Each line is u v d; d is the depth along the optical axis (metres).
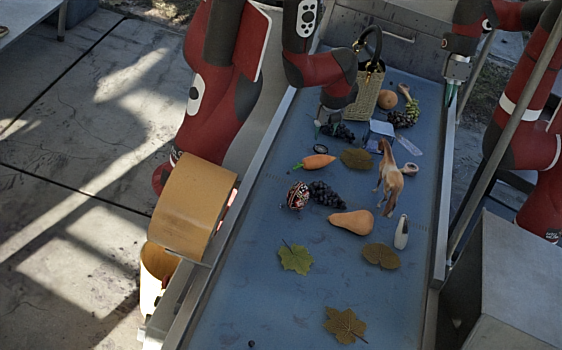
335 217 1.953
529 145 1.843
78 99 3.742
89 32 4.312
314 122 2.127
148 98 3.908
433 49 2.721
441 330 1.794
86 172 3.307
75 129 3.537
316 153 2.220
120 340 2.624
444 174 2.247
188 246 1.580
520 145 1.832
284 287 1.740
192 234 1.559
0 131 3.384
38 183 3.167
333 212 2.014
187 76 4.185
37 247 2.873
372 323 1.717
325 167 2.174
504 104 1.802
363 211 1.942
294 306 1.699
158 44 4.397
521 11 1.994
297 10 1.755
